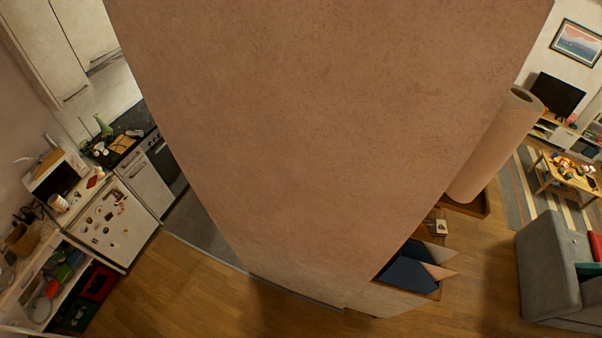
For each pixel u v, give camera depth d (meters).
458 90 0.274
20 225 0.904
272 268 1.369
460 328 1.469
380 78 0.310
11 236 0.848
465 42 0.226
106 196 1.346
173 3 0.315
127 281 1.651
